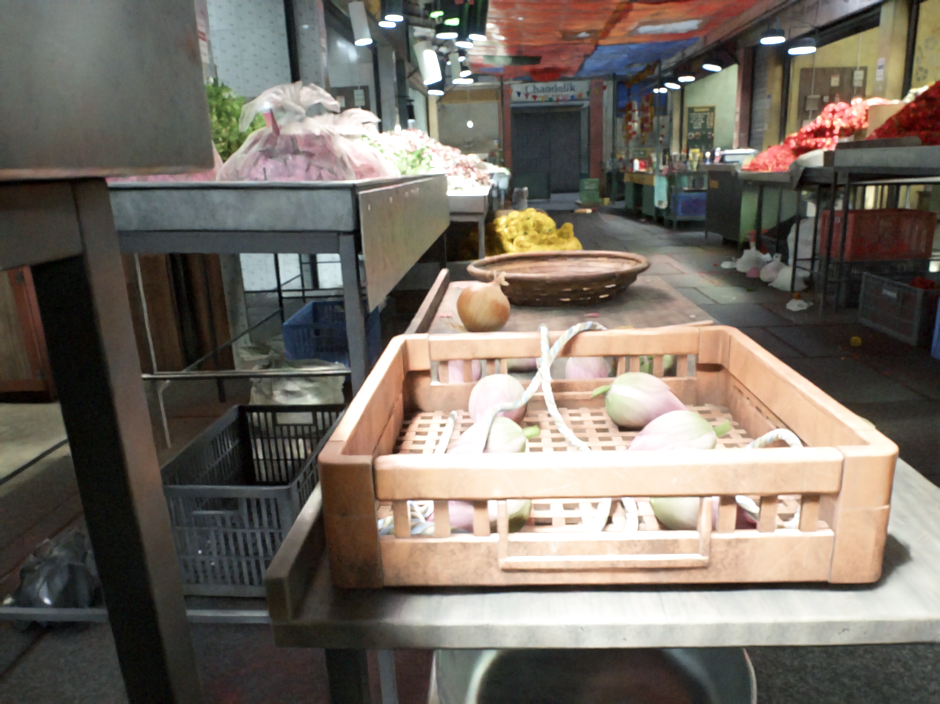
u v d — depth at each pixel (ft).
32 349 9.538
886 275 12.134
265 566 5.434
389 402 1.845
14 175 0.505
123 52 0.651
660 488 1.221
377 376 1.751
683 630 1.226
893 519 1.517
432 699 2.896
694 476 1.212
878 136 10.815
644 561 1.265
